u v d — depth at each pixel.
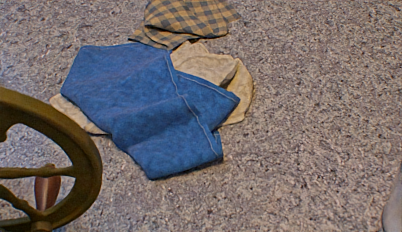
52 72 0.780
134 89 0.699
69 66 0.786
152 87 0.694
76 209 0.515
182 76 0.699
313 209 0.598
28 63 0.796
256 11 0.846
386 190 0.609
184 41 0.787
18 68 0.790
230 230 0.587
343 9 0.833
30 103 0.401
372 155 0.643
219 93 0.684
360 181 0.620
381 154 0.643
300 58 0.766
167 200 0.619
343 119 0.684
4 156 0.679
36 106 0.403
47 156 0.675
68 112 0.718
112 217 0.608
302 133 0.673
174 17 0.807
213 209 0.606
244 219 0.595
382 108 0.692
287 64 0.759
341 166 0.635
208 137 0.644
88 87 0.712
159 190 0.629
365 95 0.709
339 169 0.632
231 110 0.688
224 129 0.686
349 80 0.730
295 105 0.706
